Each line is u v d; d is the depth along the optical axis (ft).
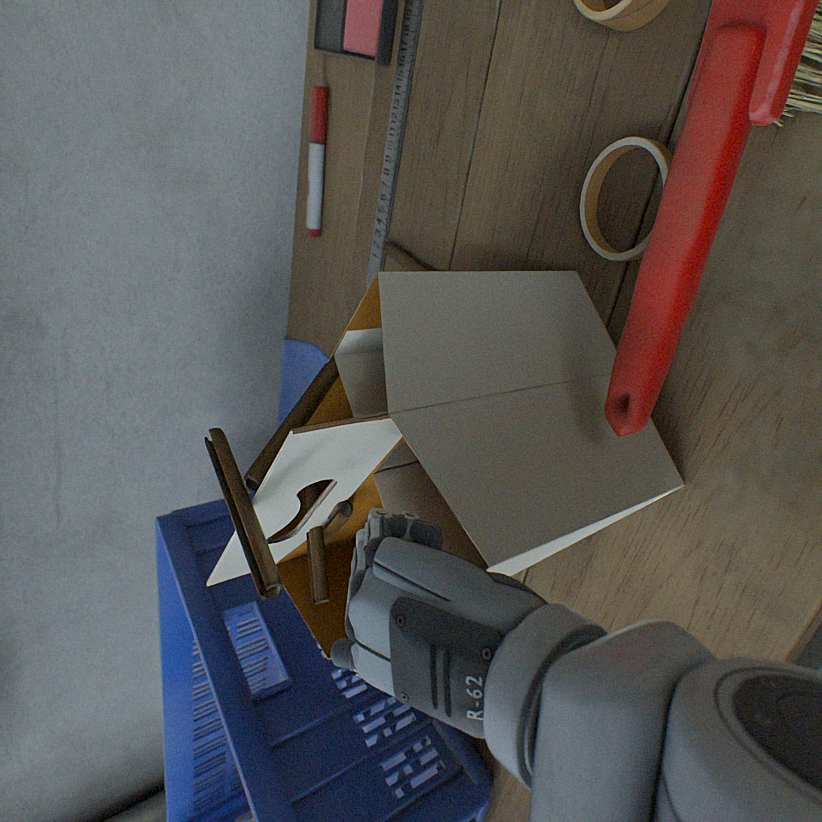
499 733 0.479
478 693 0.527
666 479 0.977
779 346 0.845
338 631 1.248
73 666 2.819
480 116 1.312
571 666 0.417
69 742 3.019
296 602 1.232
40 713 2.830
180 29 1.919
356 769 1.508
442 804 1.456
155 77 1.939
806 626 0.863
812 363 0.812
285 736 1.523
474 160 1.344
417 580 0.579
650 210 0.990
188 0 1.897
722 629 0.971
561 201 1.147
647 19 0.942
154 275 2.222
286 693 1.647
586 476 0.883
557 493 0.836
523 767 0.474
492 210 1.314
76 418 2.293
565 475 0.861
